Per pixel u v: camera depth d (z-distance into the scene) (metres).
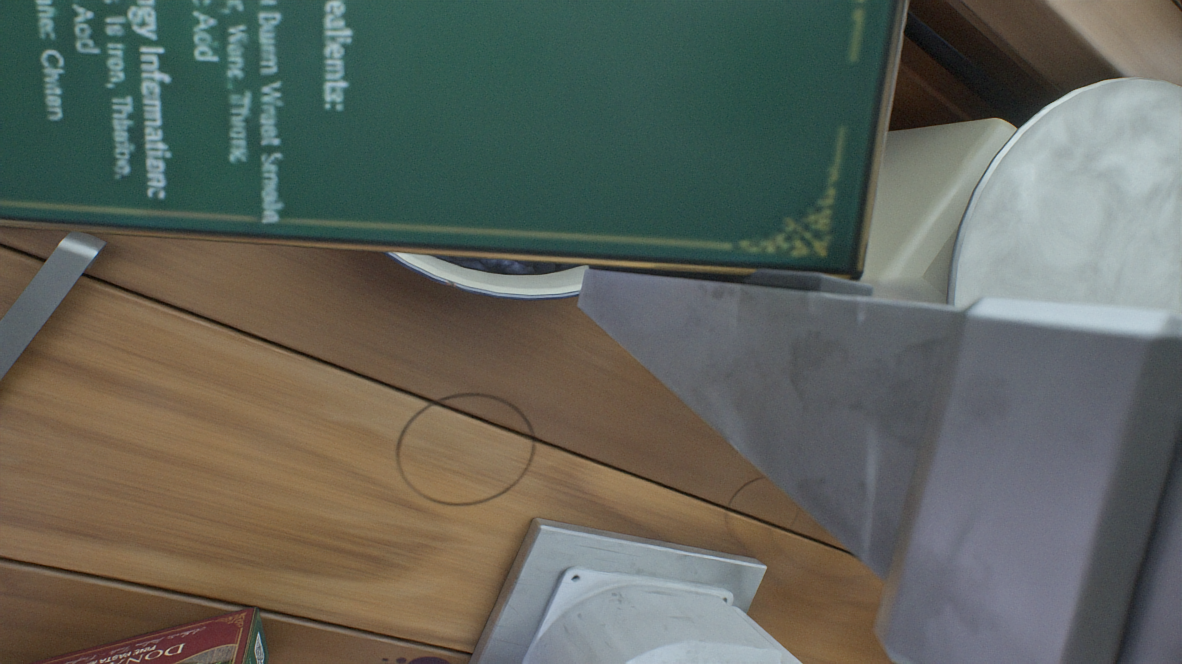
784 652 0.409
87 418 0.325
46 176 0.070
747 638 0.389
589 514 0.431
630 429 0.432
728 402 0.059
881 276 0.279
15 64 0.068
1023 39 0.273
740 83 0.058
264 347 0.348
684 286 0.065
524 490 0.412
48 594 0.331
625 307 0.073
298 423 0.360
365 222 0.065
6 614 0.326
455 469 0.395
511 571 0.412
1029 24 0.264
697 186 0.060
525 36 0.060
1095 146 0.259
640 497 0.442
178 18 0.064
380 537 0.385
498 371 0.395
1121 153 0.264
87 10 0.066
